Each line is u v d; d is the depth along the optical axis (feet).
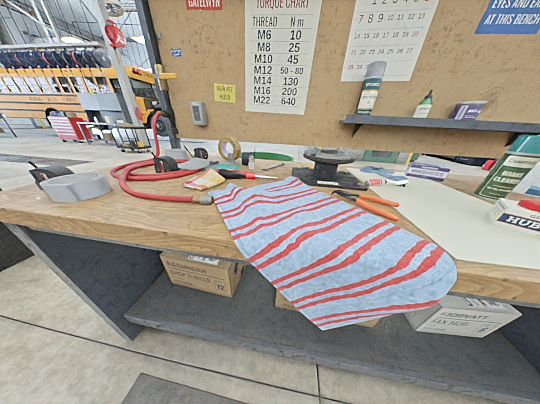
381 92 2.192
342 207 1.286
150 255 2.659
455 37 1.836
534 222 1.015
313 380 2.221
